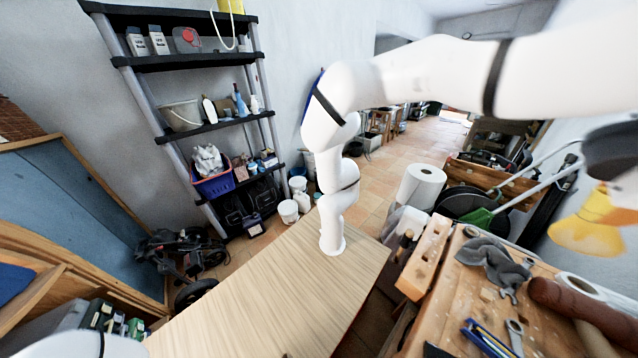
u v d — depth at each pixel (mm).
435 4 2923
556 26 116
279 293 521
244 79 1414
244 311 475
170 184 1304
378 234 1441
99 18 550
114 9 567
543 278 303
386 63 208
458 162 1112
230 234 1486
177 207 1402
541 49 85
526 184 840
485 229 751
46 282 387
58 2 634
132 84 704
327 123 259
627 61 69
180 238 1079
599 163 129
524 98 104
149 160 1144
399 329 583
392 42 4225
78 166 821
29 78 648
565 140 870
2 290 346
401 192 979
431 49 162
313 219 812
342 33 1965
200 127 998
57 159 700
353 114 350
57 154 710
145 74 959
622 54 69
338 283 537
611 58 70
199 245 1291
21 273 378
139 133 1045
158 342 392
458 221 812
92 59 766
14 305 343
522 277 333
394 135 3724
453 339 285
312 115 278
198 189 1072
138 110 999
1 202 449
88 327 456
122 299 686
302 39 1642
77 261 485
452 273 404
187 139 1280
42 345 150
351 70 200
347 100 216
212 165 1215
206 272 1224
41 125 714
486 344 261
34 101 677
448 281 388
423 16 3300
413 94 202
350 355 759
